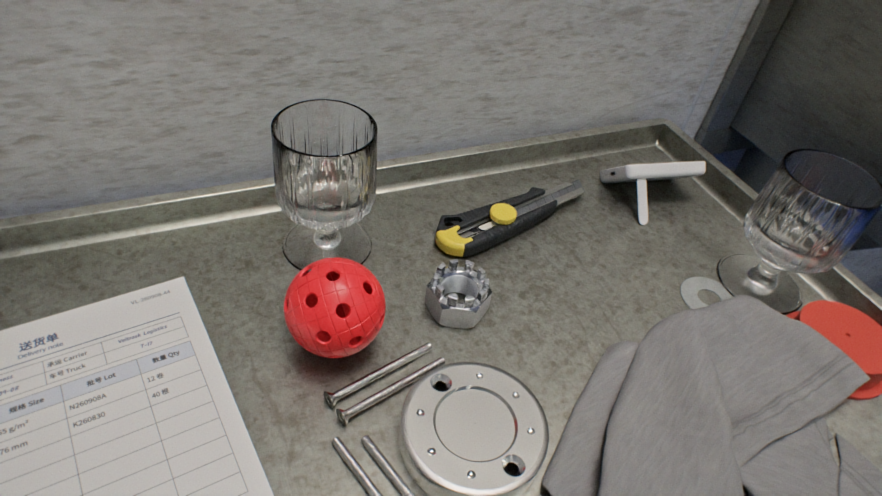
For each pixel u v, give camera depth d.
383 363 0.451
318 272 0.415
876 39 0.605
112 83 0.474
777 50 0.706
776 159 0.734
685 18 0.649
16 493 0.357
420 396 0.407
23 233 0.482
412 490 0.384
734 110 0.766
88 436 0.386
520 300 0.511
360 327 0.411
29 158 0.490
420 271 0.523
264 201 0.553
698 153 0.663
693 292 0.538
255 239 0.529
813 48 0.666
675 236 0.595
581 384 0.456
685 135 0.684
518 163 0.648
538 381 0.454
